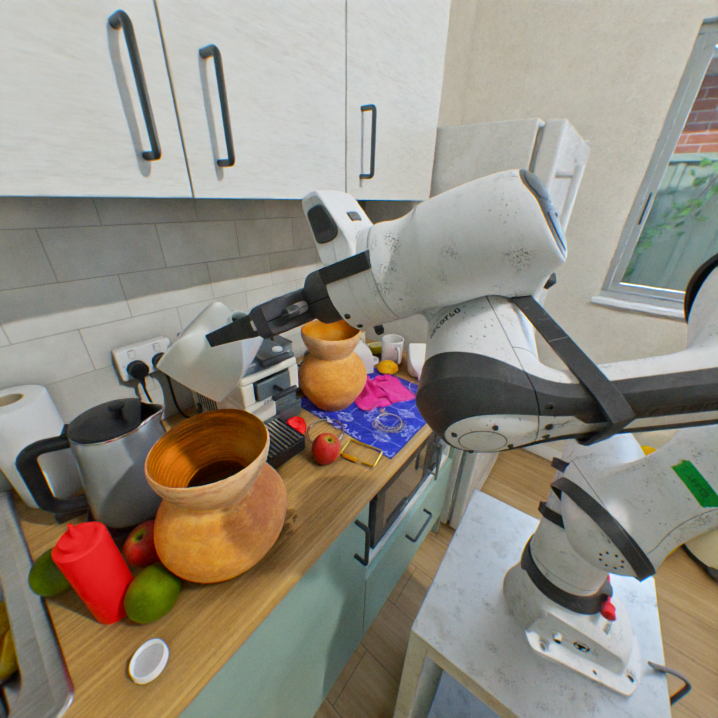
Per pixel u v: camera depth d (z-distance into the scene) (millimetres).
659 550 355
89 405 717
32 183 342
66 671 409
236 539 443
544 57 1367
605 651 510
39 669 410
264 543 473
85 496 570
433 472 1109
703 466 358
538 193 199
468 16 1421
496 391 211
